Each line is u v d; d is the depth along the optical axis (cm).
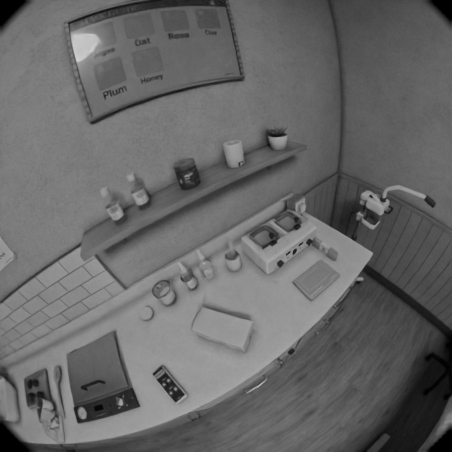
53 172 41.4
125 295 77.2
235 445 68.0
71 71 29.9
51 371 47.8
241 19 45.5
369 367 88.8
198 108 59.6
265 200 102.2
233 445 68.1
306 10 51.4
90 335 67.2
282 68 66.9
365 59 65.9
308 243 85.2
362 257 76.1
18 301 43.6
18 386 31.6
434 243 78.7
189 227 82.8
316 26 59.8
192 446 68.3
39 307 51.7
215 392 47.2
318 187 124.9
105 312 74.4
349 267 74.3
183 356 59.1
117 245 66.7
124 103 44.3
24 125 28.3
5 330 39.0
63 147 40.4
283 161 95.8
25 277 44.9
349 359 100.1
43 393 35.6
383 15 33.4
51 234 48.3
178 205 58.0
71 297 61.2
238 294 77.2
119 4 23.0
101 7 21.2
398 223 104.0
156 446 65.9
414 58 39.0
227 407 93.3
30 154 33.7
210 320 61.5
